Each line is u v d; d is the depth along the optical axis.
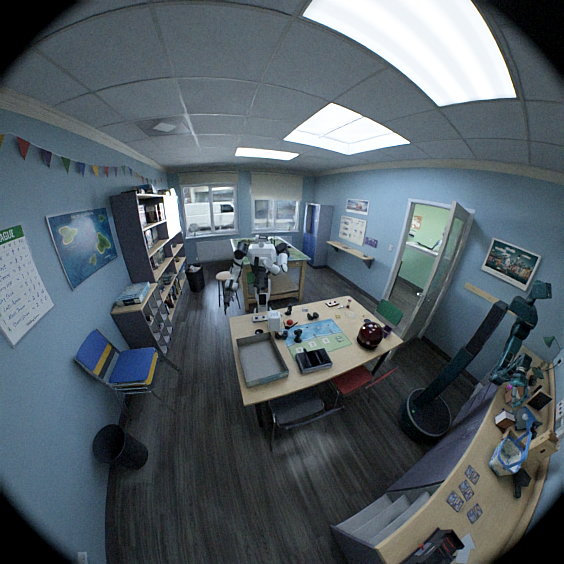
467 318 1.574
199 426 1.226
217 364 1.909
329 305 1.844
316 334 1.454
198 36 0.322
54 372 0.535
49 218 0.587
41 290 0.544
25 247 0.417
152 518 0.446
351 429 1.257
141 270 1.838
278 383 1.025
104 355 1.036
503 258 1.089
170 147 1.869
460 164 1.289
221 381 1.706
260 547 0.428
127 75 0.413
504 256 1.075
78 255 0.917
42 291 0.552
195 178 3.540
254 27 0.320
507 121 0.354
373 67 0.503
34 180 0.399
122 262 1.658
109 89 0.449
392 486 0.681
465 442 0.506
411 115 0.857
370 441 1.128
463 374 1.558
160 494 0.630
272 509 0.685
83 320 0.931
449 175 1.495
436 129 0.905
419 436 0.977
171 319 2.411
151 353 1.285
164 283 2.597
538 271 0.726
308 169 4.013
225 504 0.684
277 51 0.483
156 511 0.504
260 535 0.507
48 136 0.384
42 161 0.415
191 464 0.911
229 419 1.334
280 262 1.518
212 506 0.654
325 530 0.531
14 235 0.330
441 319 1.952
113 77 0.375
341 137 2.028
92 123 0.692
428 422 1.004
